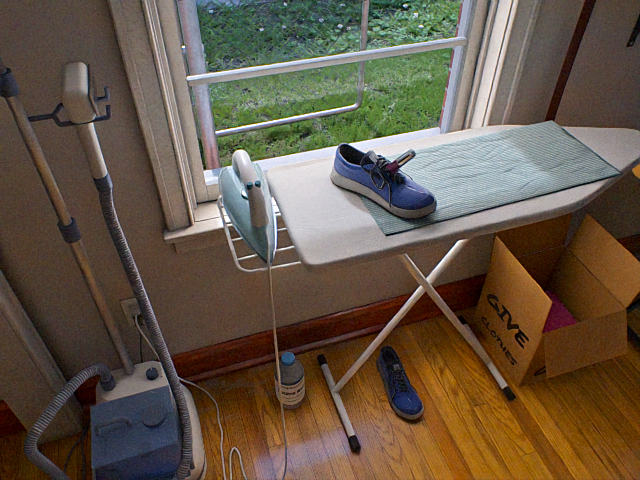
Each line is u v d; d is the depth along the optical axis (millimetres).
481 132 1412
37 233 1312
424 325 2045
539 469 1647
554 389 1847
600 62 1525
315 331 1920
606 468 1650
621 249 1714
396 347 1972
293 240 1124
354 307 1926
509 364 1873
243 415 1776
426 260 1877
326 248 1094
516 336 1790
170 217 1380
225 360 1864
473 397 1824
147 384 1522
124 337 1651
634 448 1696
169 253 1486
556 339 1660
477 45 1443
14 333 1370
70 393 1366
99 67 1101
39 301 1453
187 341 1757
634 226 2163
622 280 1720
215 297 1662
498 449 1692
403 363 1922
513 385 1858
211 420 1764
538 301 1609
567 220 1863
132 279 1263
